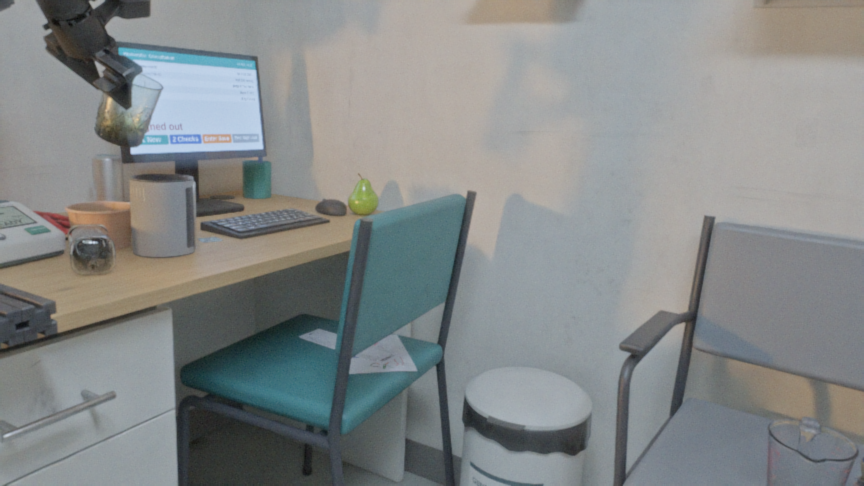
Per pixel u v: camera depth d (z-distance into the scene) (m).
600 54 1.401
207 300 1.790
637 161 1.399
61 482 0.907
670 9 1.318
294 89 1.829
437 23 1.579
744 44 1.263
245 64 1.622
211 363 1.342
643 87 1.368
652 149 1.380
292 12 1.790
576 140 1.457
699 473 1.035
